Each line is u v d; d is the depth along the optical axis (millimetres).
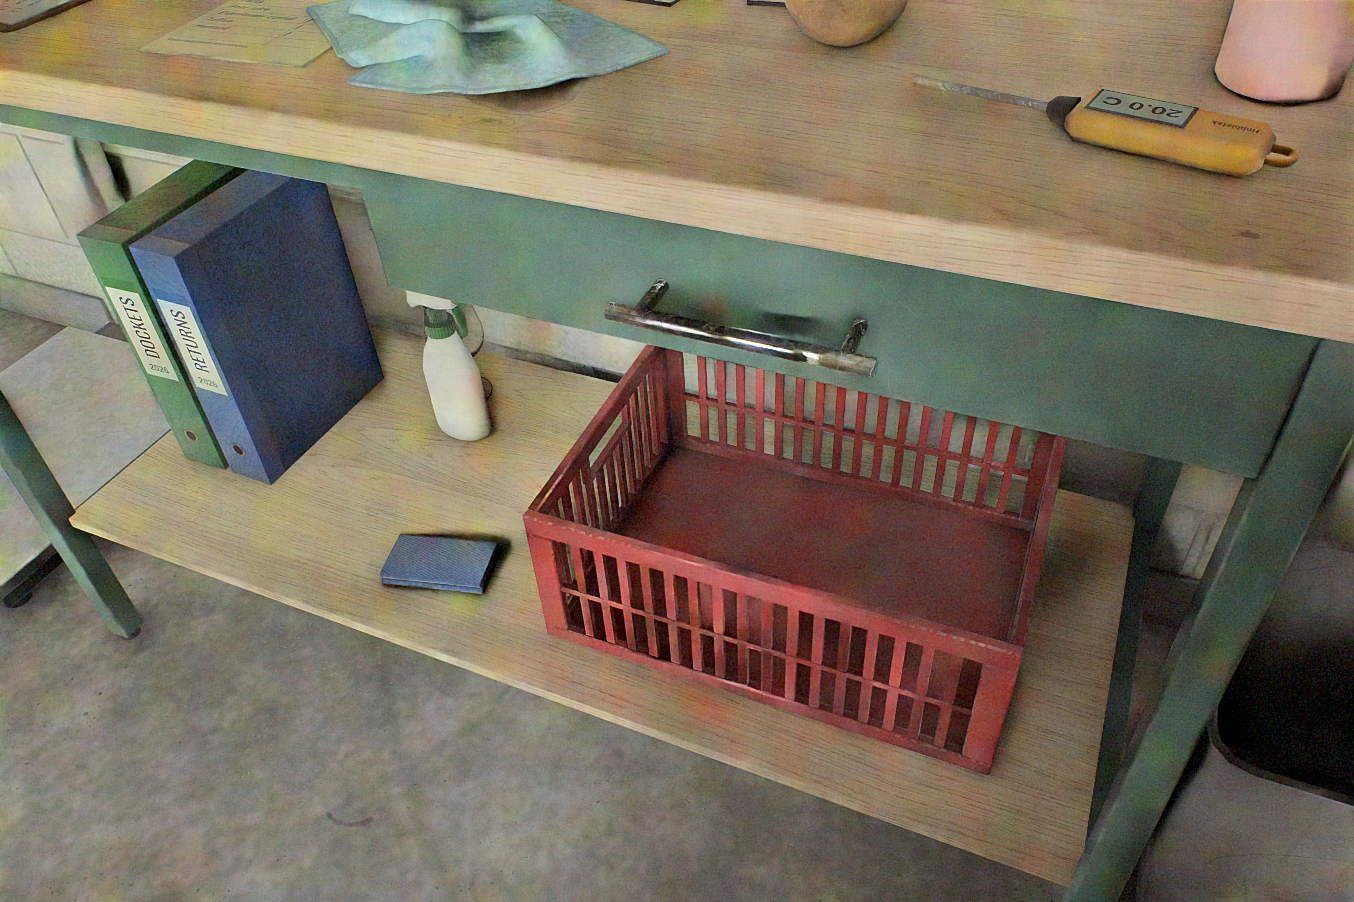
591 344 1585
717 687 1118
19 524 1612
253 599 1584
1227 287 494
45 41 810
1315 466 567
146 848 1286
